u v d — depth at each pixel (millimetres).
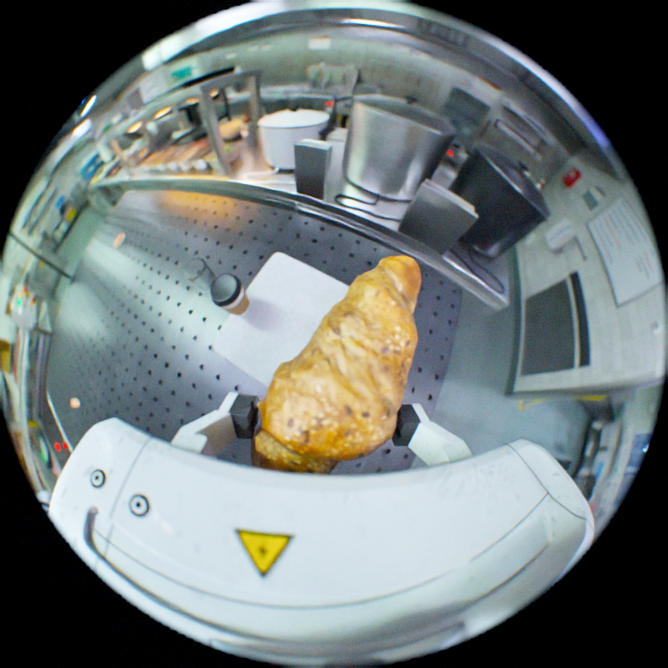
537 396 963
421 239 510
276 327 425
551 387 822
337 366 74
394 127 306
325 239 491
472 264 537
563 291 880
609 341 342
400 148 362
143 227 470
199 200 506
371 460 376
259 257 467
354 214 540
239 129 602
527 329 1290
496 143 1022
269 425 72
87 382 318
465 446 65
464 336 1401
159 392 363
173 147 596
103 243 444
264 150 497
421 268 496
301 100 1128
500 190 313
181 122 654
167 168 580
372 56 596
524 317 1373
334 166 594
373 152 408
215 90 239
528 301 1353
